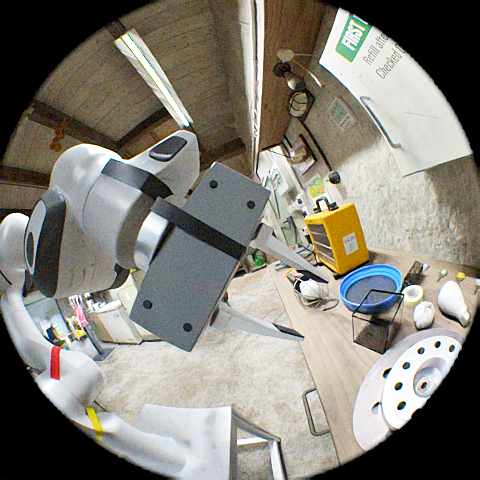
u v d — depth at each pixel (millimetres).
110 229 72
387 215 331
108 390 629
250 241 121
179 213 88
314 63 224
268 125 638
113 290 2493
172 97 831
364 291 281
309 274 130
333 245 390
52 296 53
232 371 995
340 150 431
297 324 323
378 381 66
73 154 69
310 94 358
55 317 2484
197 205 98
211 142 2156
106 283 138
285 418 397
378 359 108
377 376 75
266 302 2100
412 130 76
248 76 657
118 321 1823
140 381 926
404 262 251
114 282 156
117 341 1886
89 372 98
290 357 935
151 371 1128
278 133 746
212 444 107
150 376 1032
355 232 371
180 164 108
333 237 387
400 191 242
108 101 596
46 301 2306
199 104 1267
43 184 553
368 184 373
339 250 386
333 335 226
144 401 624
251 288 2915
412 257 235
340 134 380
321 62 140
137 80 588
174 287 87
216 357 1256
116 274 156
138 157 88
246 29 235
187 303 86
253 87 685
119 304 1875
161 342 1840
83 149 76
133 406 516
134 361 1345
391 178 259
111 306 1842
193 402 674
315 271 127
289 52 185
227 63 726
